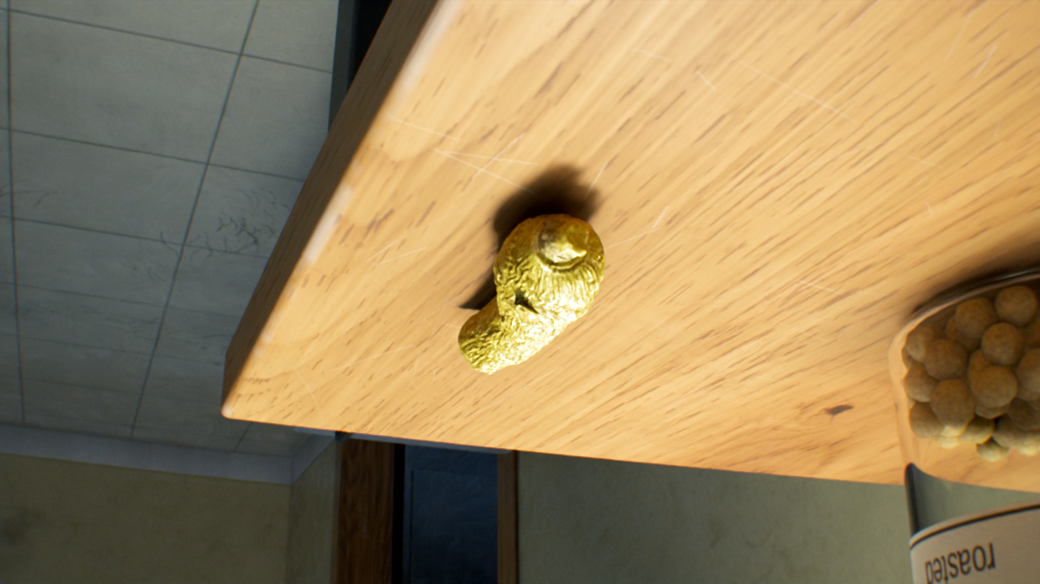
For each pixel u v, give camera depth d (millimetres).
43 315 2196
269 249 1924
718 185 185
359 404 294
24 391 2652
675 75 156
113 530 2931
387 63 166
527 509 1522
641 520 1216
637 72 155
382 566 2530
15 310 2171
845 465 361
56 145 1589
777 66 154
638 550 1211
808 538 932
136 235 1867
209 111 1517
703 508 1100
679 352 259
